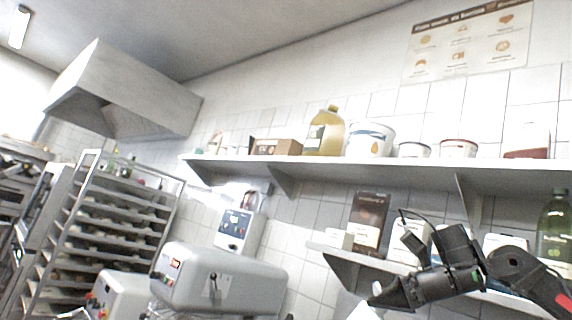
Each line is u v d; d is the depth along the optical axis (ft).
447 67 4.505
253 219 5.633
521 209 3.291
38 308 6.500
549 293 1.619
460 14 4.689
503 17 4.215
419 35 5.064
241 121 7.849
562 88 3.449
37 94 14.473
